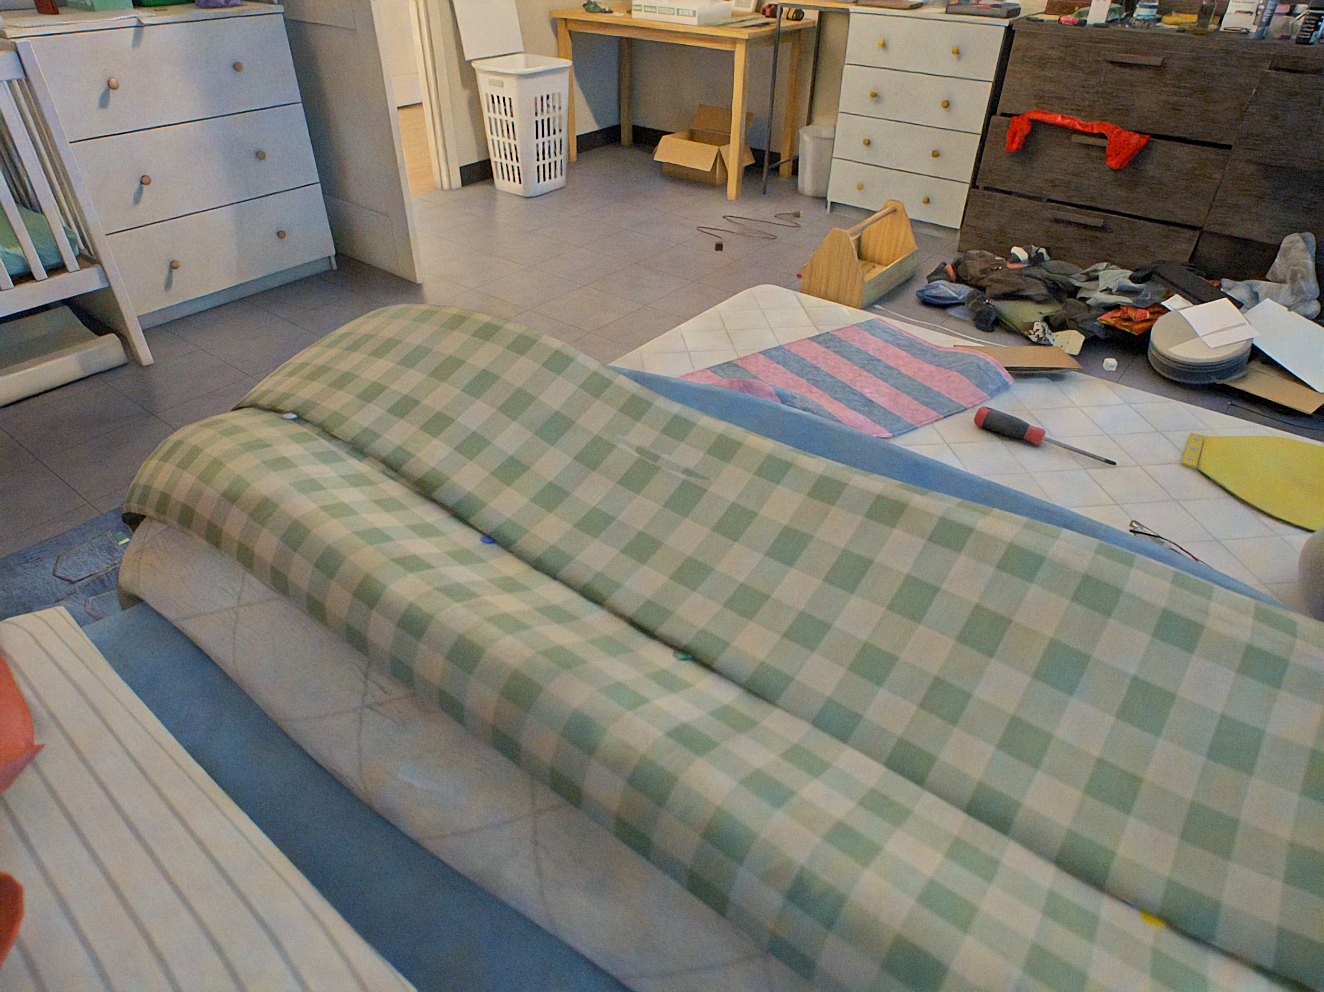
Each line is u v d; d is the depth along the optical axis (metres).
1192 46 2.803
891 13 3.366
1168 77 2.870
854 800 0.545
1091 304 2.944
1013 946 0.449
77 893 0.550
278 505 0.781
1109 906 0.506
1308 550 0.907
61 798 0.617
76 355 2.530
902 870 0.486
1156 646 0.615
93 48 2.424
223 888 0.567
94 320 2.921
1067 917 0.488
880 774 0.582
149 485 0.922
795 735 0.606
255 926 0.544
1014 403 1.333
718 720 0.597
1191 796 0.549
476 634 0.630
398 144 2.902
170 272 2.824
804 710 0.628
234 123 2.807
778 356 1.452
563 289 3.182
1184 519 1.088
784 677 0.650
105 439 2.293
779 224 3.815
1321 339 2.603
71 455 2.227
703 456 0.827
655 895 0.585
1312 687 0.584
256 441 0.892
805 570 0.719
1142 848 0.530
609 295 3.139
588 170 4.541
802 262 3.436
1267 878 0.509
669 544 0.769
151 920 0.540
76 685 0.728
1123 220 3.059
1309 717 0.571
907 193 3.665
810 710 0.628
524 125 3.917
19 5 2.625
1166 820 0.541
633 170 4.548
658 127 4.900
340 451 0.901
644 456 0.842
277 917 0.552
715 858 0.502
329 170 3.240
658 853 0.530
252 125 2.855
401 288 3.177
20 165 2.542
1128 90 2.958
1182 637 0.616
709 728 0.579
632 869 0.599
